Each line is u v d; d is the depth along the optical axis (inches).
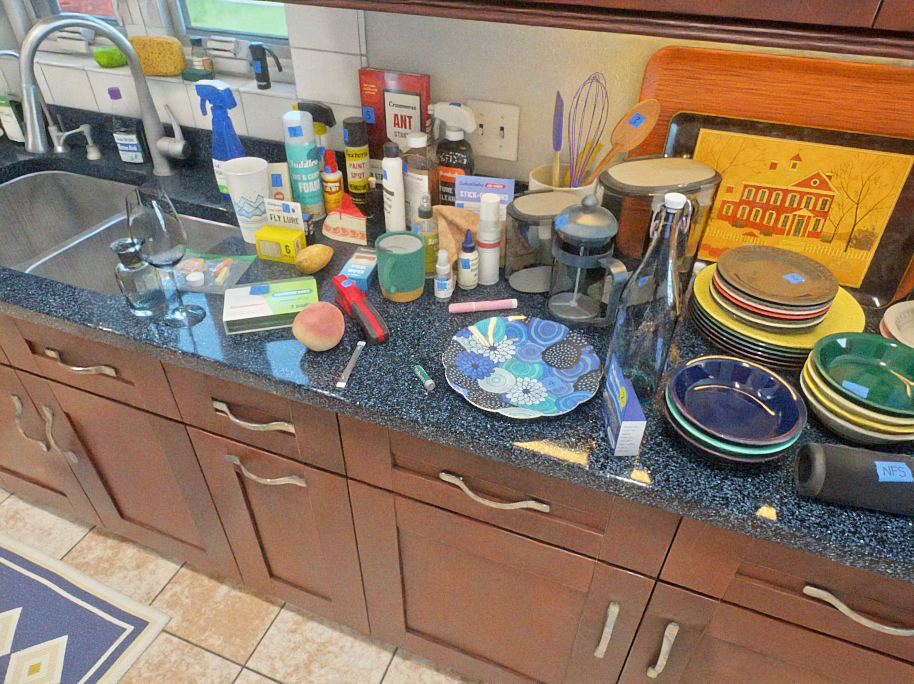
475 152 51.67
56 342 46.51
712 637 38.77
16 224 64.84
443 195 51.11
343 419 38.99
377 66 50.63
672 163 41.36
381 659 59.40
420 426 34.84
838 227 43.31
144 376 44.73
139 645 59.81
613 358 32.48
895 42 27.66
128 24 60.31
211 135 60.14
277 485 47.58
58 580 65.10
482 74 47.89
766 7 28.62
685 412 30.88
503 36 45.70
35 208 66.37
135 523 62.06
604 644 40.91
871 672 34.78
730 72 41.48
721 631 37.56
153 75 58.83
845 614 32.85
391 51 49.47
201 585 65.23
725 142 43.46
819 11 28.00
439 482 39.36
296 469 44.57
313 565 53.40
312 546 51.39
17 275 46.13
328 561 51.19
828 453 29.34
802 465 30.73
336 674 58.23
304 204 52.96
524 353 39.02
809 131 41.06
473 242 43.77
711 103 42.79
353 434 39.54
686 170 40.41
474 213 46.97
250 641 60.59
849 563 29.17
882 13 27.24
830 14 27.92
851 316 39.11
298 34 51.22
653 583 37.24
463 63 47.93
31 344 48.74
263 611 63.06
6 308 44.00
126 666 58.23
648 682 44.00
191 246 59.51
